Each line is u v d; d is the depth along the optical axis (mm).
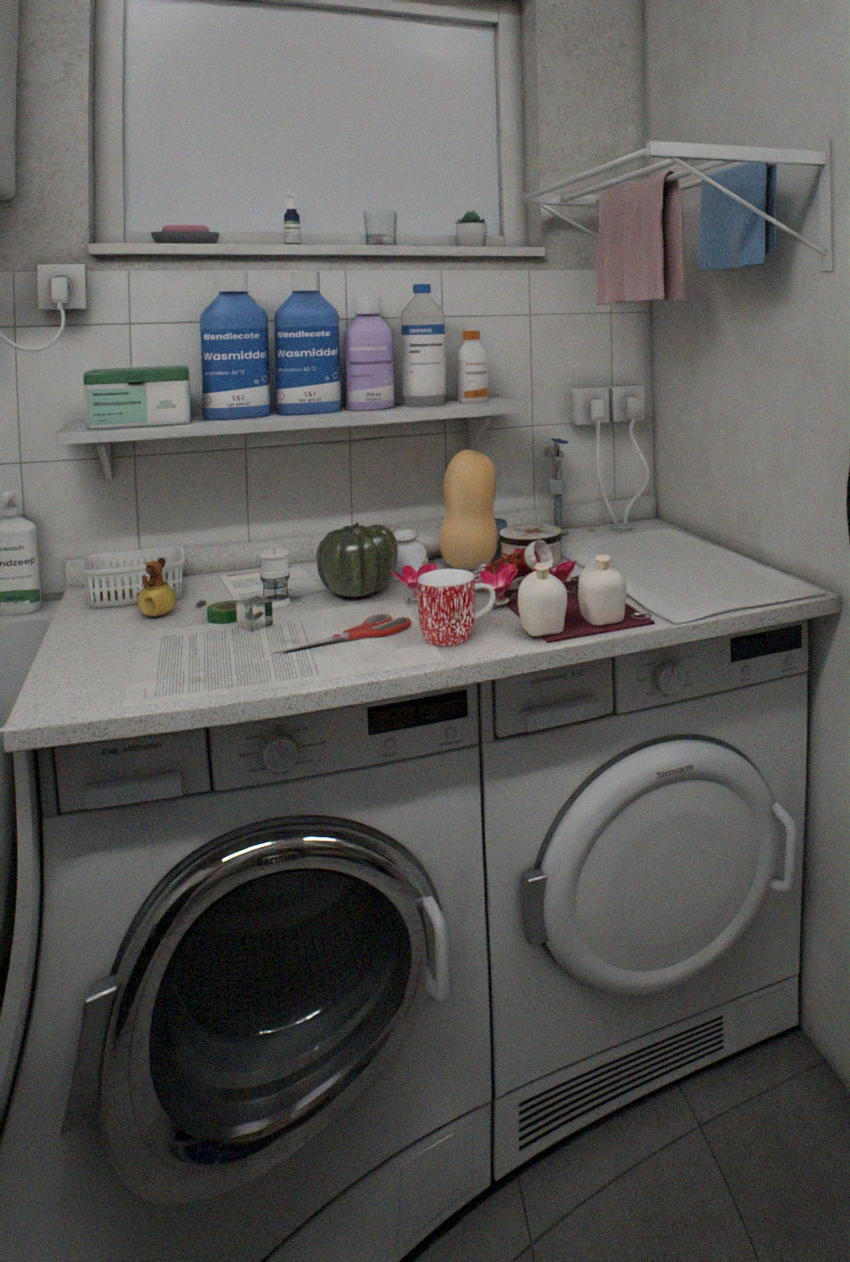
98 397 1457
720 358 1767
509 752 1307
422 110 1956
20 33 1537
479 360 1758
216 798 1146
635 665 1383
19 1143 1074
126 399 1474
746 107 1661
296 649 1264
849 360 1419
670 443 1966
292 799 1185
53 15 1558
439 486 1847
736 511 1731
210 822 1142
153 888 1113
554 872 1296
